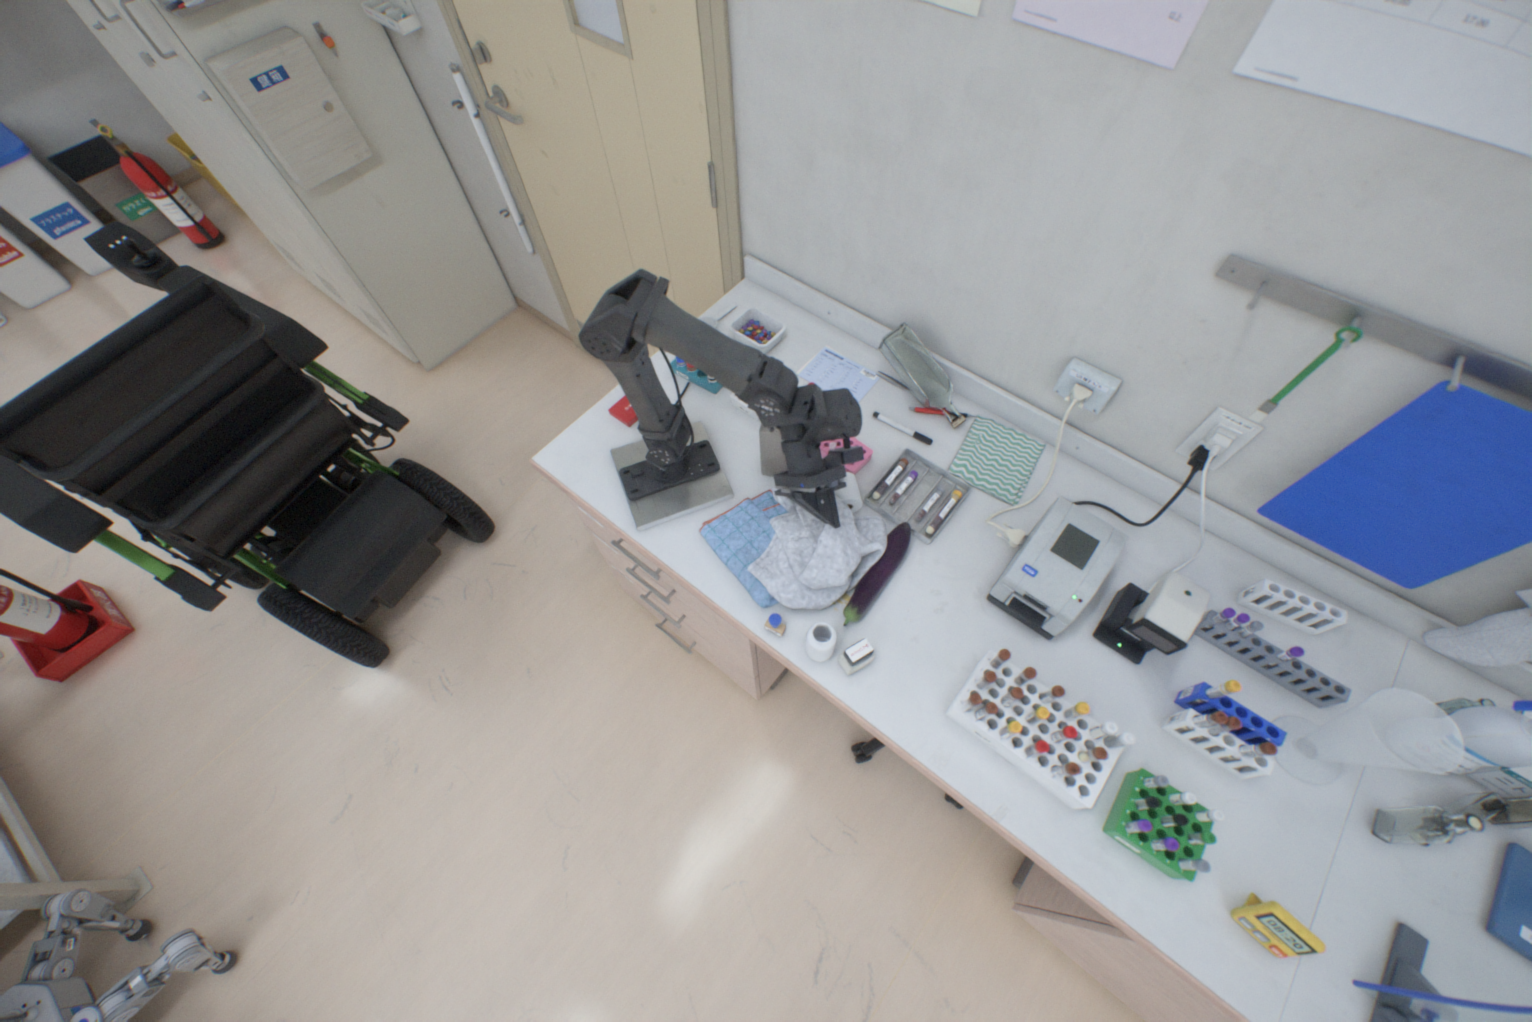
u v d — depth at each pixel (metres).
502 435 2.341
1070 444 1.198
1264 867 0.875
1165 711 0.980
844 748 1.768
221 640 1.973
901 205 1.090
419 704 1.858
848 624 1.064
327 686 1.892
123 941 1.591
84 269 2.788
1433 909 0.848
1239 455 1.010
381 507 1.705
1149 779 0.876
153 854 1.685
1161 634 0.862
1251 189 0.758
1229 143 0.741
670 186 1.444
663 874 1.626
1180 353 0.954
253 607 2.025
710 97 1.181
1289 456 0.959
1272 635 1.035
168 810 1.736
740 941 1.551
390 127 1.925
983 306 1.129
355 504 1.696
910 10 0.862
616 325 0.816
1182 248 0.850
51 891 1.450
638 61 1.236
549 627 1.967
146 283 1.632
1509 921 0.826
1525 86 0.574
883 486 1.175
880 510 1.152
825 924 1.564
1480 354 0.722
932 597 1.084
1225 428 0.982
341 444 1.675
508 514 2.172
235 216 3.018
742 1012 1.483
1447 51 0.592
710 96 1.179
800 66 1.028
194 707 1.872
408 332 2.343
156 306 1.161
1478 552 0.841
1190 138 0.761
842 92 1.012
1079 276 0.971
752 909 1.583
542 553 2.095
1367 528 0.912
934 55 0.882
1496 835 0.889
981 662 0.970
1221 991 0.810
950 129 0.940
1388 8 0.597
